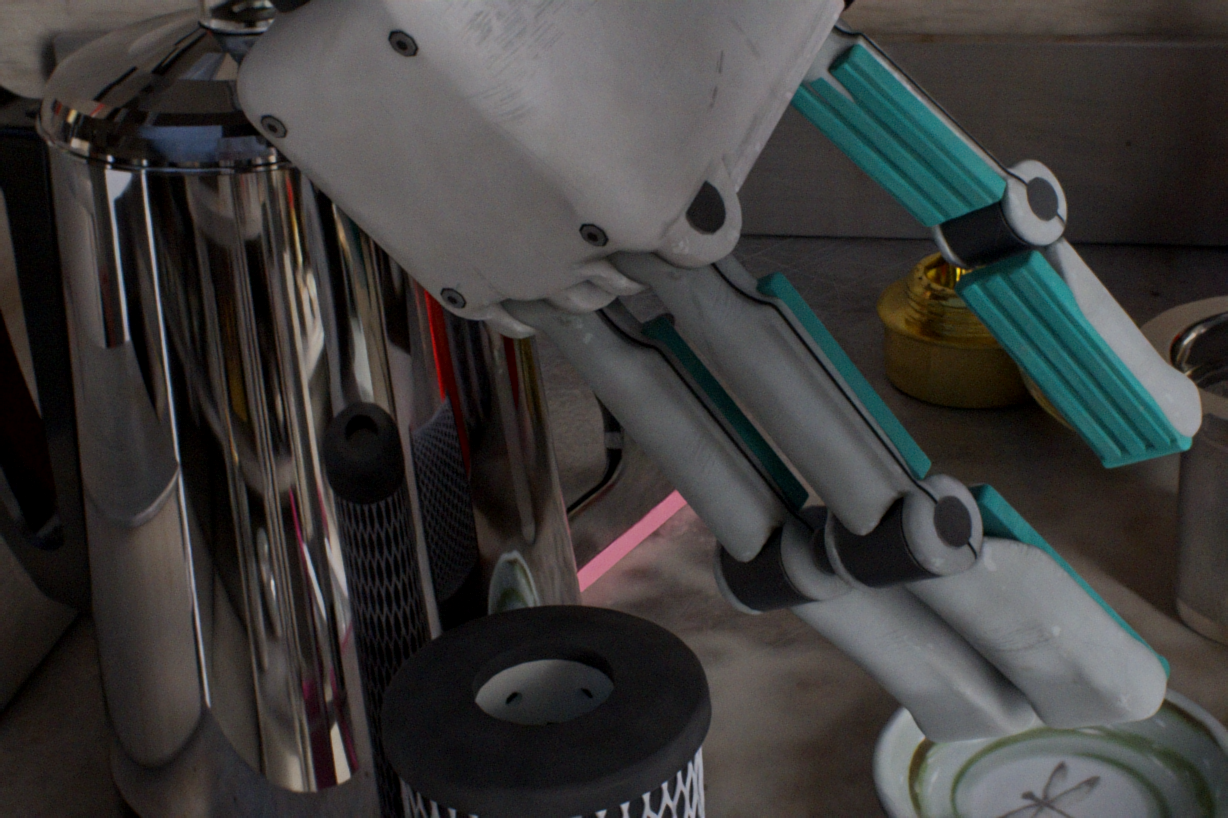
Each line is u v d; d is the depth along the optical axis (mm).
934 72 867
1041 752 561
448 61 263
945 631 332
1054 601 311
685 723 391
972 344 744
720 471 315
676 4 283
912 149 342
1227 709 588
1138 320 819
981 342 745
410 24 261
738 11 290
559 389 795
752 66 290
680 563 677
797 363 291
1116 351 355
